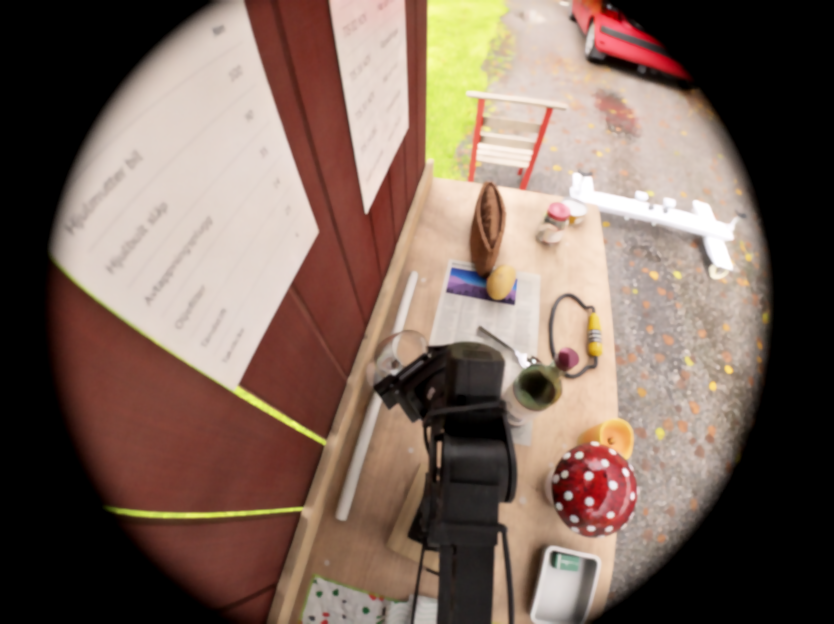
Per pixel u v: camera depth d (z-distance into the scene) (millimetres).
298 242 350
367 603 491
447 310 802
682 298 1728
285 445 421
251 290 285
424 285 846
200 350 235
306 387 456
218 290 244
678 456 1283
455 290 833
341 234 471
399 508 577
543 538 539
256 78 227
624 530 1148
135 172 155
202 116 189
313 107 322
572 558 500
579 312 789
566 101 2994
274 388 366
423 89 778
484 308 802
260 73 229
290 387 406
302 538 495
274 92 257
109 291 155
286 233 323
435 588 504
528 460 614
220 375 264
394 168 675
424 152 958
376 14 400
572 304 802
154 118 156
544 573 481
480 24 4392
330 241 438
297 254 353
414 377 417
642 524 1152
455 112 2810
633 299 1734
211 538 281
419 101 764
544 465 607
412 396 427
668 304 1709
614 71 3520
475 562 238
